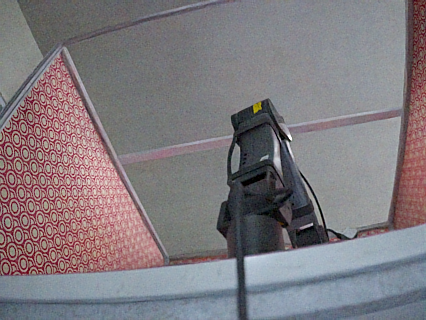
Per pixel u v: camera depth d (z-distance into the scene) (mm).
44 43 2026
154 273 353
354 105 2276
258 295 320
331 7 1869
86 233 1080
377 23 1907
